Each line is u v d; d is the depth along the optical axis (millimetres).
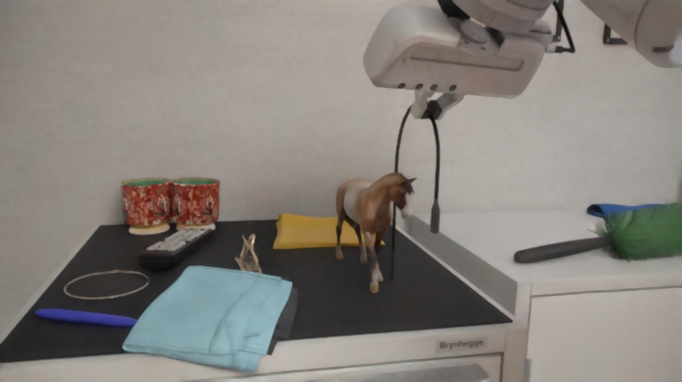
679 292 809
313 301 665
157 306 569
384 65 533
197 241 866
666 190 1292
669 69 1235
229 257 832
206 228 937
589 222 1100
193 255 839
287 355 557
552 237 981
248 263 798
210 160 1059
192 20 1007
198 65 1023
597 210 1192
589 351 794
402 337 581
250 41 1035
